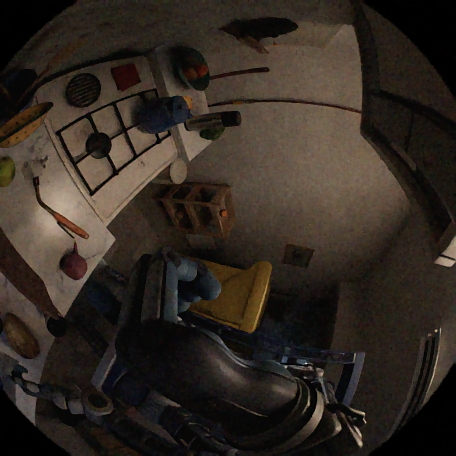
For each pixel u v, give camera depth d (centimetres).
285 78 71.7
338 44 29.7
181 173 150.2
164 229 199.9
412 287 66.8
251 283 149.7
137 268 7.9
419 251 67.1
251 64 71.7
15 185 17.0
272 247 205.5
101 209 47.9
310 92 72.0
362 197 105.9
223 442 16.2
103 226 45.7
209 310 145.4
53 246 30.3
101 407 13.0
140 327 5.3
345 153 90.5
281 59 61.9
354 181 101.2
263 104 92.4
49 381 46.7
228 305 145.0
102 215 48.3
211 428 204.8
